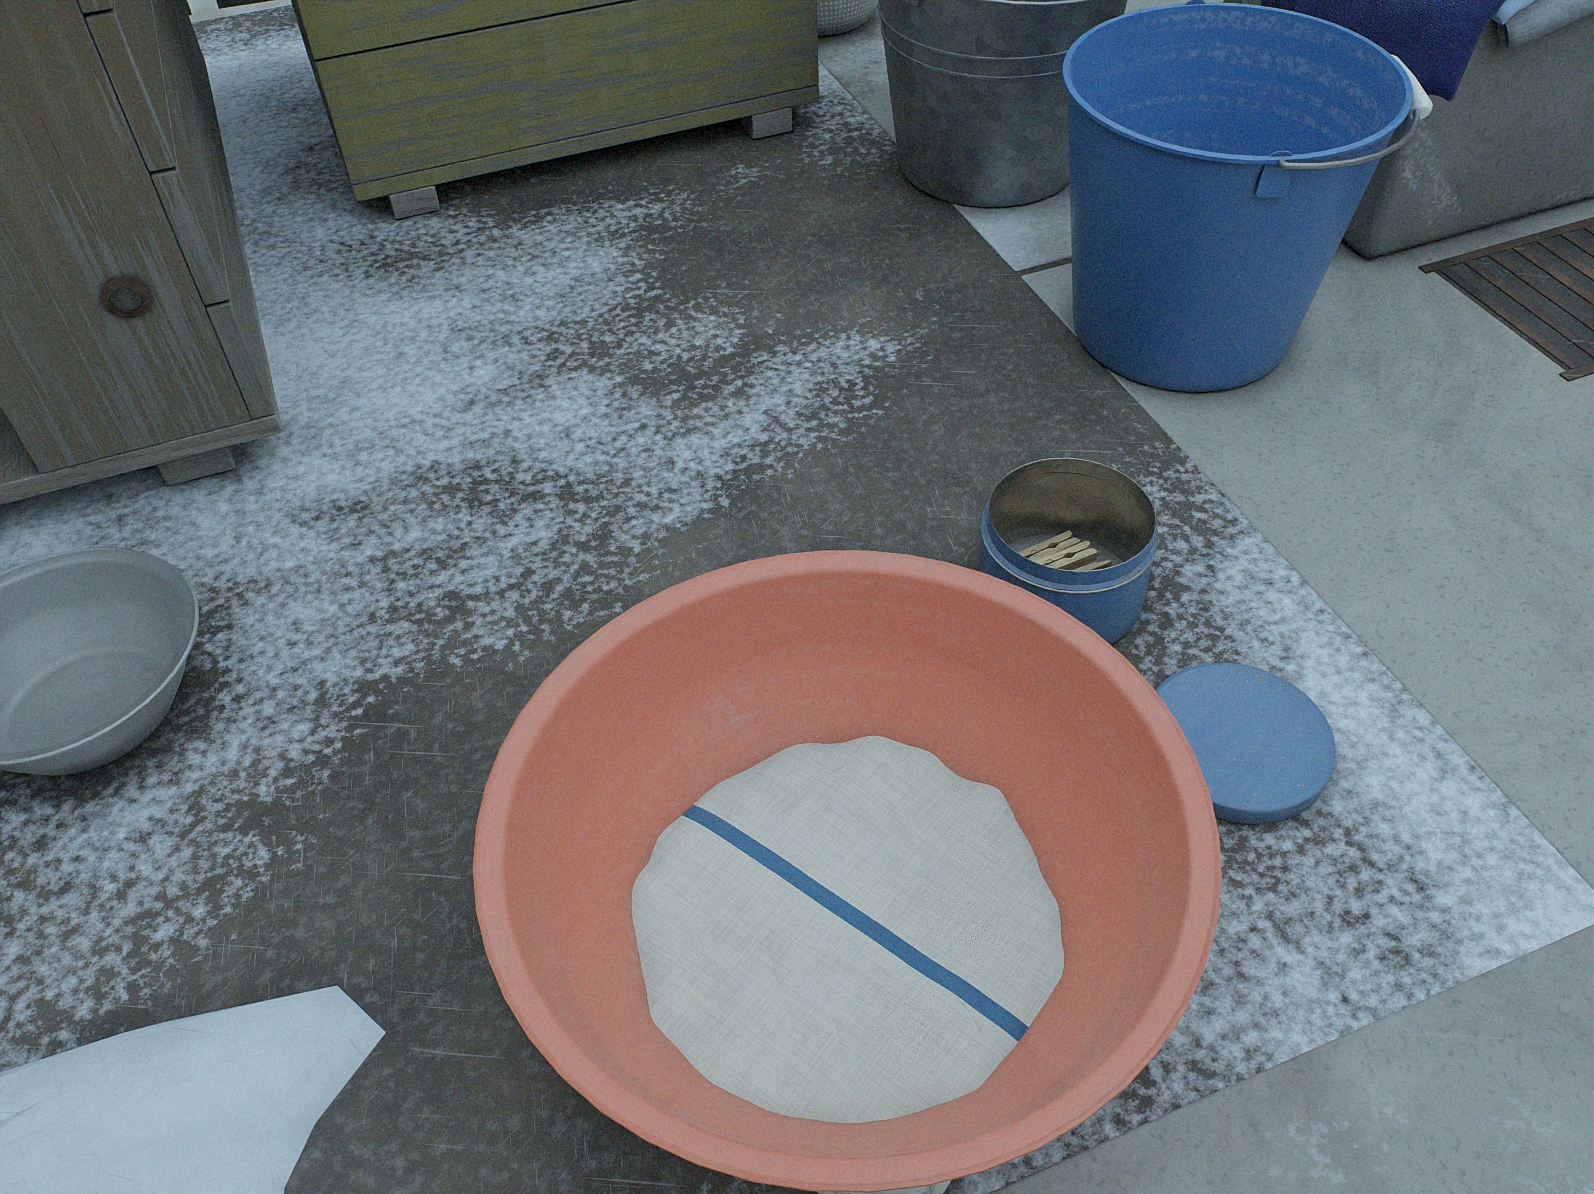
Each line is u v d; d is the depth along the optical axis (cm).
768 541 110.7
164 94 104.3
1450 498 111.7
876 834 89.8
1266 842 89.5
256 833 92.3
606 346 130.0
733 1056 79.0
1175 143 127.6
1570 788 91.6
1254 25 120.0
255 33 181.3
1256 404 120.9
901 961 83.5
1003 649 89.3
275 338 132.4
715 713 92.3
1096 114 106.4
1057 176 144.0
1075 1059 72.9
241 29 182.3
